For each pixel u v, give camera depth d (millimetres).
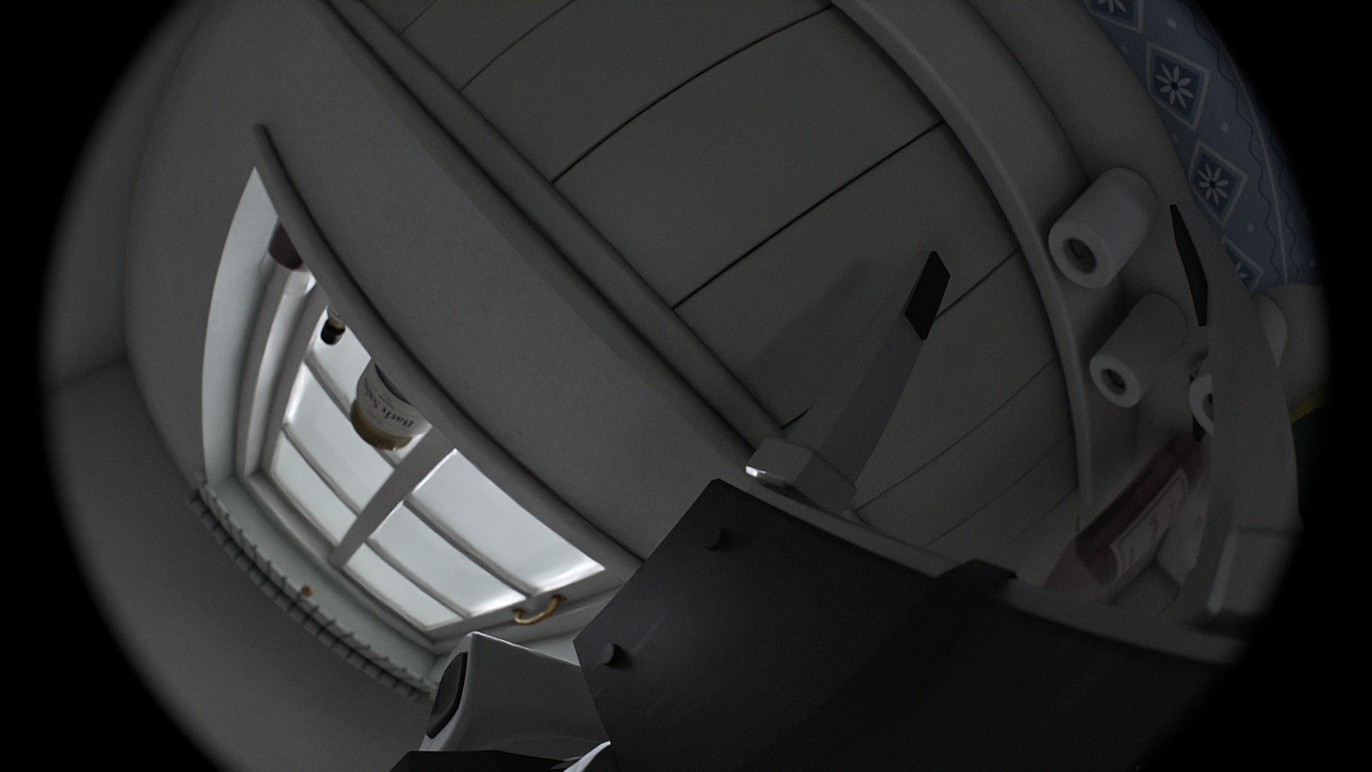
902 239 174
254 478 471
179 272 198
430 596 507
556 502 243
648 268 185
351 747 286
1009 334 186
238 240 206
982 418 206
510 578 463
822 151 161
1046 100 110
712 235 178
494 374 222
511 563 459
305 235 176
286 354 387
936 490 227
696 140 162
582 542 246
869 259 178
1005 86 112
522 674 76
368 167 176
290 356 388
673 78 150
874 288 183
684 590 67
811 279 184
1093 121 90
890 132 154
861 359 93
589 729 66
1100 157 103
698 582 66
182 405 280
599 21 137
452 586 502
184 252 189
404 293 206
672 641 57
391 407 227
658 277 186
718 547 70
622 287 182
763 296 188
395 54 132
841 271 181
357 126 165
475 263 199
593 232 175
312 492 511
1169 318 100
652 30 140
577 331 211
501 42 140
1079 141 110
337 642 447
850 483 85
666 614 64
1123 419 174
